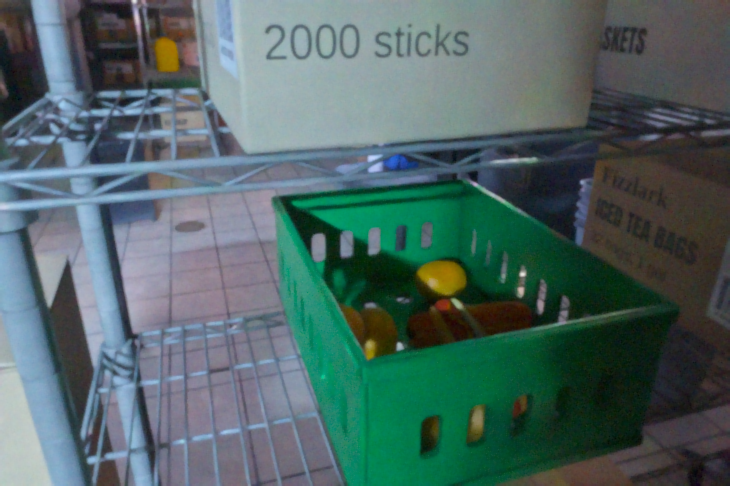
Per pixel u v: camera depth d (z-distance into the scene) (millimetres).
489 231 709
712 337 648
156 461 482
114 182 310
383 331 581
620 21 564
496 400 421
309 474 470
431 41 333
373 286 771
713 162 701
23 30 5389
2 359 602
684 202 666
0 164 295
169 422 1502
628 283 486
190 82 4080
